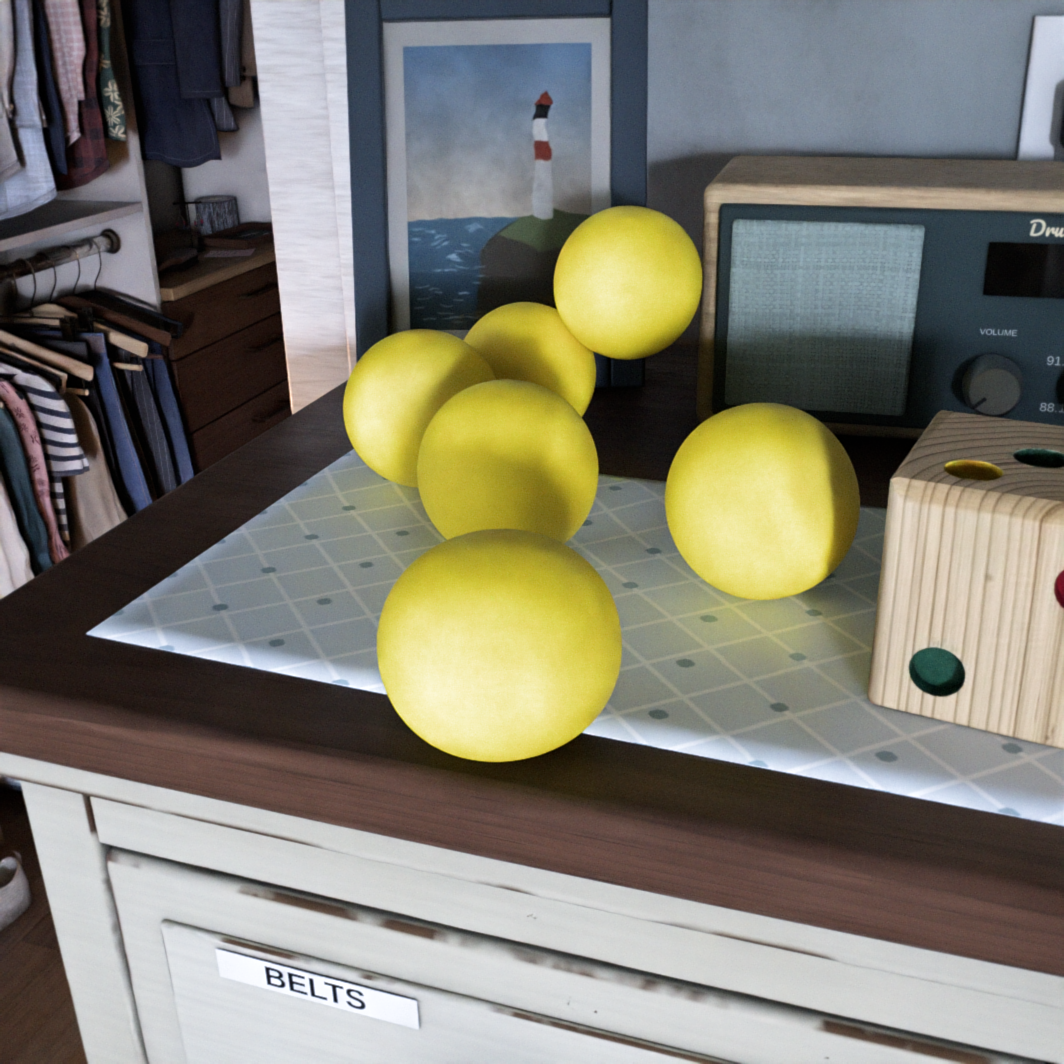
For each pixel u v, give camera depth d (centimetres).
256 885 40.4
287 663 38.3
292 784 34.3
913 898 29.0
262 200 320.8
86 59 213.5
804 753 33.2
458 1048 39.4
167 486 262.7
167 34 245.2
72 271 264.4
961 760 32.8
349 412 49.3
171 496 51.4
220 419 285.6
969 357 51.6
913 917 29.2
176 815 38.9
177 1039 44.8
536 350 52.2
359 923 39.1
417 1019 39.3
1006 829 30.1
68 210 244.0
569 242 51.9
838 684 36.5
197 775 35.5
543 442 41.0
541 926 36.7
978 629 32.8
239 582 43.6
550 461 41.0
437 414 43.1
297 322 81.3
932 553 32.7
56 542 221.3
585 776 32.6
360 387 48.8
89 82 215.2
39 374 218.6
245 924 40.9
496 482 40.8
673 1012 36.1
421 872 37.5
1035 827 30.2
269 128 76.4
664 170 70.7
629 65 59.6
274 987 41.1
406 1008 39.3
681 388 63.5
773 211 51.3
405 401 48.0
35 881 224.7
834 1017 34.6
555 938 36.7
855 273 51.3
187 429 273.5
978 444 34.9
